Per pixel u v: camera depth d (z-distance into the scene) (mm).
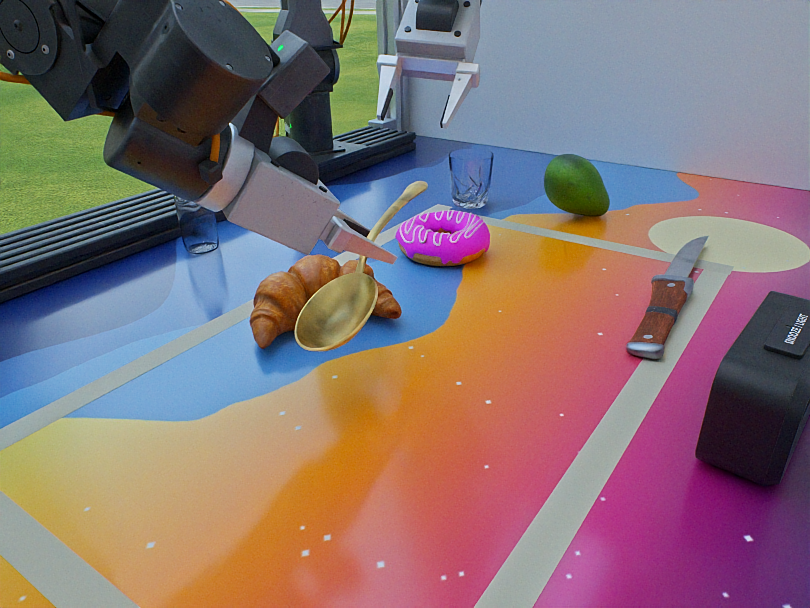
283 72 363
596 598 309
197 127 336
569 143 1037
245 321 565
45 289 631
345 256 691
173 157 353
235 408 451
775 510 357
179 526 354
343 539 344
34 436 427
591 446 407
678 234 731
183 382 481
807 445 405
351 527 351
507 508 362
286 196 392
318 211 408
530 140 1075
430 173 974
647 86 933
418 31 544
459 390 465
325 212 410
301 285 537
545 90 1025
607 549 335
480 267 659
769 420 343
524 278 633
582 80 985
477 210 818
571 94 1003
